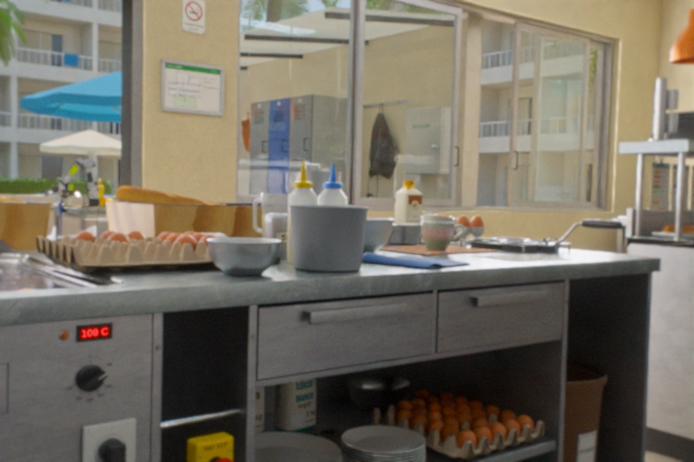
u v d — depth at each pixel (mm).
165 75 3713
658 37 6347
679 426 3116
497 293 1760
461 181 5321
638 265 2084
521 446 1892
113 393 1217
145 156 3678
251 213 2326
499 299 1739
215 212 2250
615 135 6070
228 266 1410
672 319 3132
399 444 1743
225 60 3913
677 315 3115
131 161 3772
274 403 2125
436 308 1656
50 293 1143
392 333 1576
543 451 1923
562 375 1938
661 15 6352
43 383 1150
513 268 1766
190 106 3802
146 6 3642
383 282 1525
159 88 3703
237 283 1320
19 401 1131
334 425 2018
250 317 1364
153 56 3676
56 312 1134
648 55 6273
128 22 3750
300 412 1942
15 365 1124
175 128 3765
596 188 6122
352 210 1526
